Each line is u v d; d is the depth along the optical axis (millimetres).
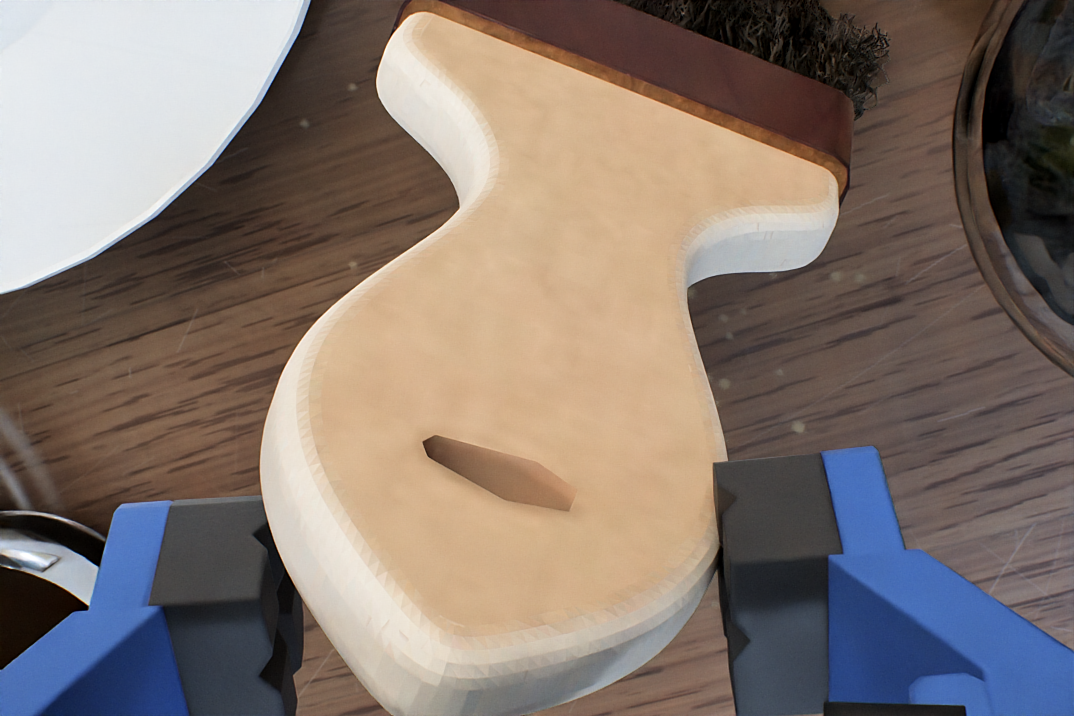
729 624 177
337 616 161
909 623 159
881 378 348
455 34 256
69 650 163
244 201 351
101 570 173
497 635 158
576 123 246
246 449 375
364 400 179
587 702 391
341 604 160
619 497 180
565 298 207
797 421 355
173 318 364
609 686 388
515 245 213
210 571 172
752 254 246
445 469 174
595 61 259
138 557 174
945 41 319
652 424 192
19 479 386
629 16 276
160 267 360
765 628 171
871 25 320
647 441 189
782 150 261
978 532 360
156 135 331
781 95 271
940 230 334
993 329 341
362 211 349
